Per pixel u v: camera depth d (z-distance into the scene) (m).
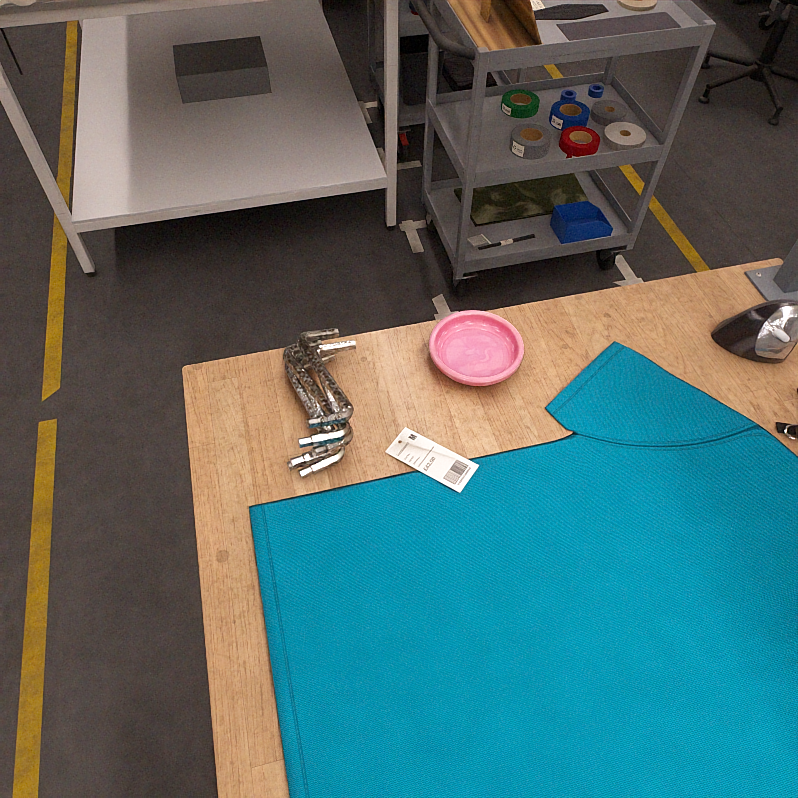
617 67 3.122
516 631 0.691
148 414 1.949
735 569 0.732
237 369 0.896
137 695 1.500
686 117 2.881
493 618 0.698
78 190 2.192
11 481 1.817
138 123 2.421
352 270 2.310
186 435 1.908
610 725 0.639
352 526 0.760
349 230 2.432
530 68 3.111
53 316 2.173
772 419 0.855
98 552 1.699
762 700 0.653
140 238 2.399
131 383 2.016
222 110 2.475
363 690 0.656
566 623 0.696
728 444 0.827
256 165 2.278
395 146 2.165
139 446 1.885
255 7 2.957
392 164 2.215
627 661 0.674
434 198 2.273
